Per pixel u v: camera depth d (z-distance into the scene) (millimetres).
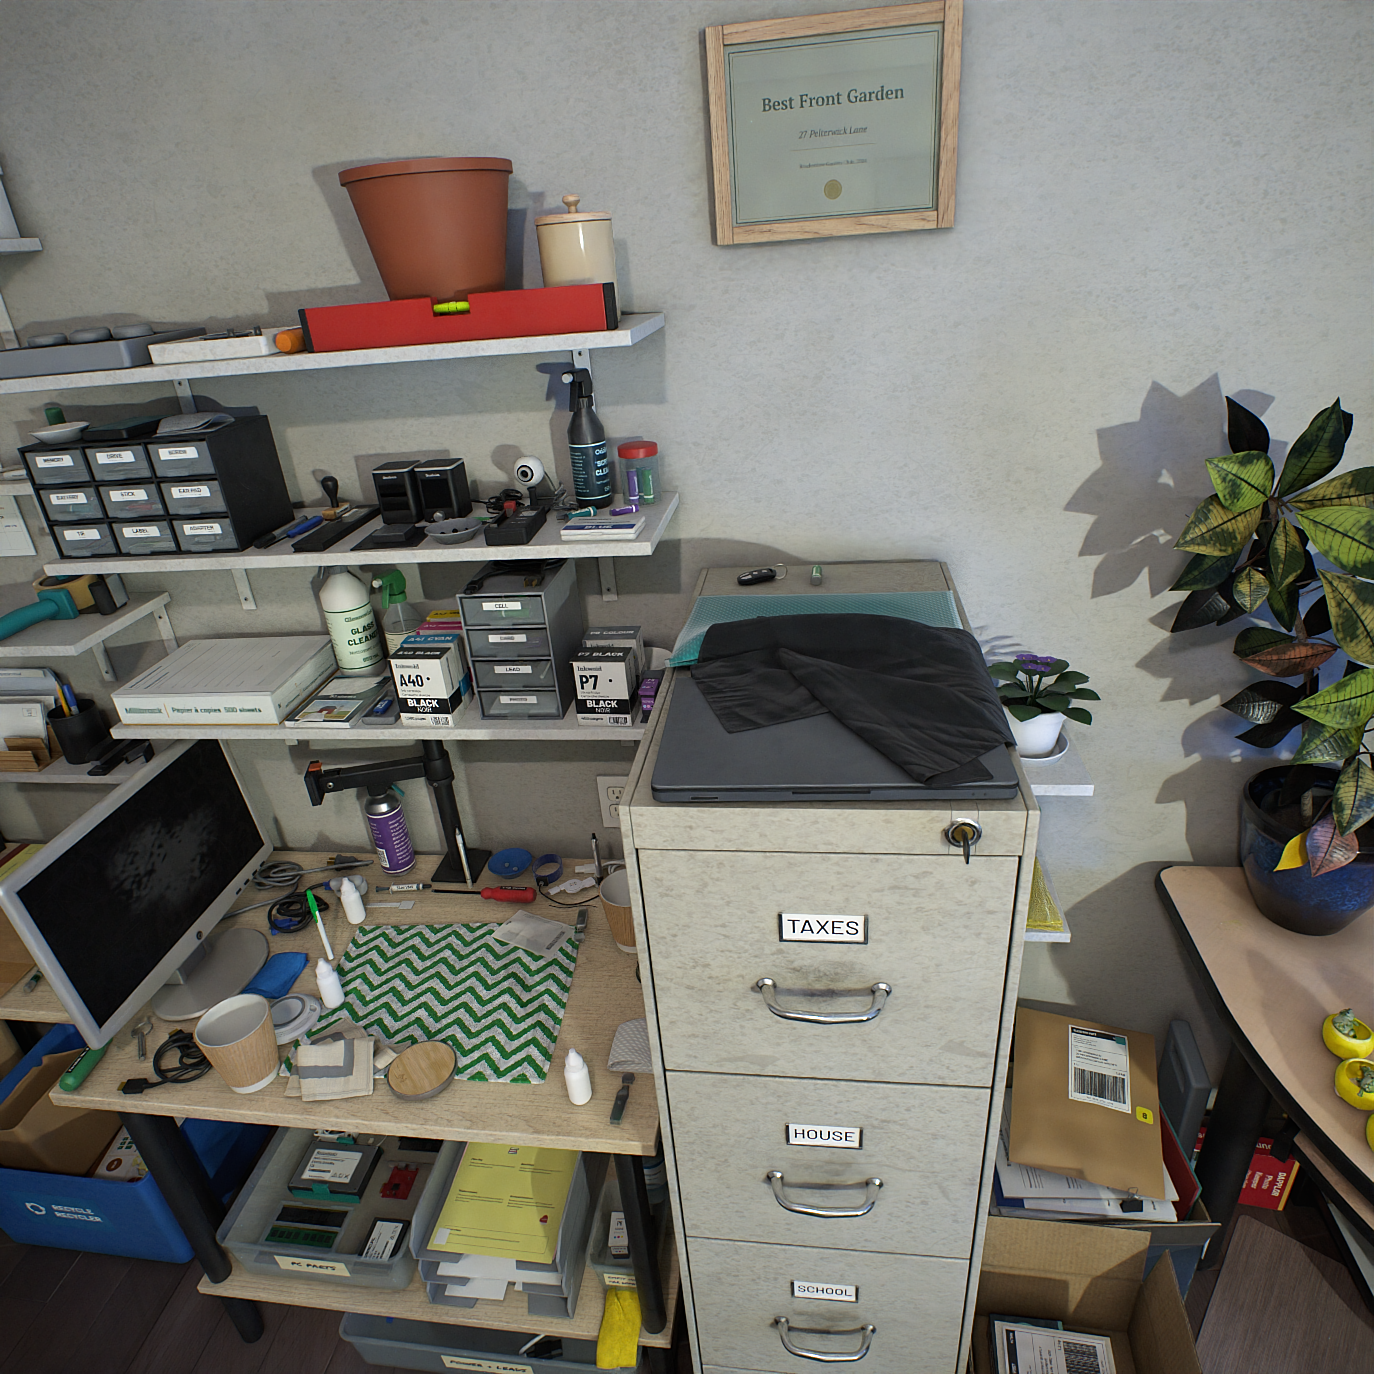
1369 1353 1502
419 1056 1306
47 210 1328
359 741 1700
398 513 1335
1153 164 1121
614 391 1341
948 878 826
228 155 1261
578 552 1188
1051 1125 1530
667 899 882
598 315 1060
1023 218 1168
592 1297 1511
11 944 1610
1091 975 1721
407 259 1099
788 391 1308
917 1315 1146
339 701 1434
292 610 1589
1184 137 1103
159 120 1251
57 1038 2031
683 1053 979
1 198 1306
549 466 1407
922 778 784
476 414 1385
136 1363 1645
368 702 1423
